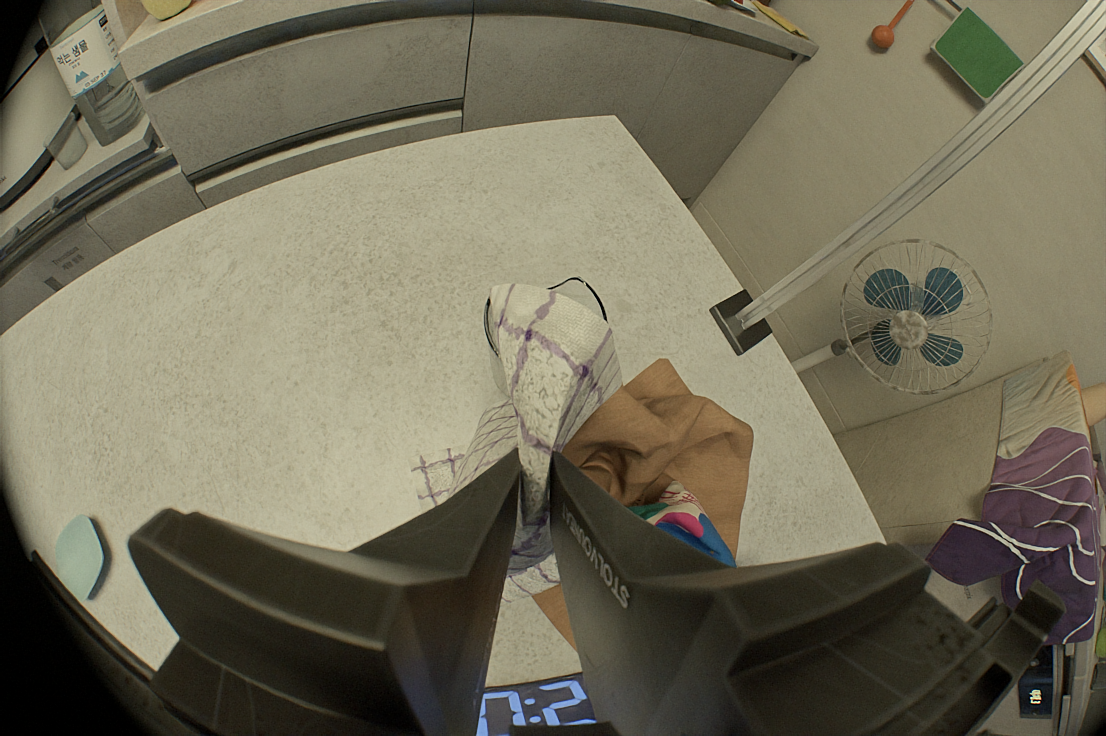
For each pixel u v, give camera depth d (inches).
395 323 10.59
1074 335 18.54
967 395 27.87
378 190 12.46
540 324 3.75
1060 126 15.45
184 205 12.30
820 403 50.15
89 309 4.51
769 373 15.02
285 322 9.00
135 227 9.81
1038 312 22.04
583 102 27.77
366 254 11.18
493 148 15.52
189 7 5.86
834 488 13.37
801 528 11.97
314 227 10.75
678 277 15.67
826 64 33.78
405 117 20.30
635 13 22.22
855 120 33.94
